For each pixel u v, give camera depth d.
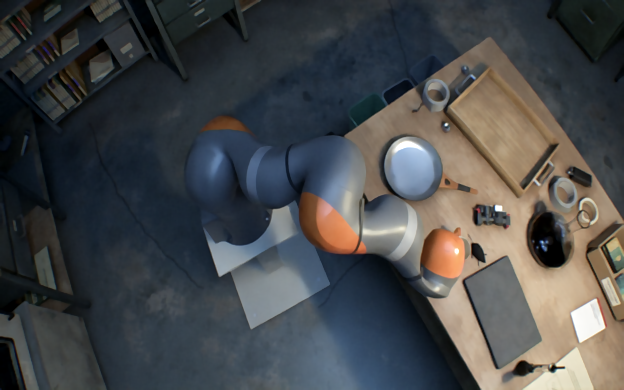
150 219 2.307
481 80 1.561
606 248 1.287
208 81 2.598
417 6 2.722
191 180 1.037
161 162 2.425
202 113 2.520
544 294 1.285
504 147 1.461
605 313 1.242
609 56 2.542
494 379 1.209
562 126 2.369
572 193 1.361
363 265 2.161
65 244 2.283
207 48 2.691
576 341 1.222
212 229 1.331
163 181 2.382
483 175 1.439
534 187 1.413
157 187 2.371
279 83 2.559
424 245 1.022
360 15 2.712
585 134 2.343
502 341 1.228
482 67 1.593
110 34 2.273
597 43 2.348
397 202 0.920
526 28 2.635
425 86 1.520
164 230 2.281
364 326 2.058
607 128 2.351
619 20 2.096
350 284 2.132
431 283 0.995
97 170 2.436
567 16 2.488
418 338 2.021
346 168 0.821
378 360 1.998
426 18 2.683
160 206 2.330
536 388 1.180
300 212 0.846
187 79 2.613
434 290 0.988
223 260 1.392
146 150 2.459
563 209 1.355
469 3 2.720
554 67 2.519
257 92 2.546
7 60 1.914
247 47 2.670
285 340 2.055
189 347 2.061
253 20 2.747
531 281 1.303
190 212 2.308
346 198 0.815
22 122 2.387
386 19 2.691
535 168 1.427
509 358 1.208
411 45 2.610
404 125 1.520
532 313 1.268
